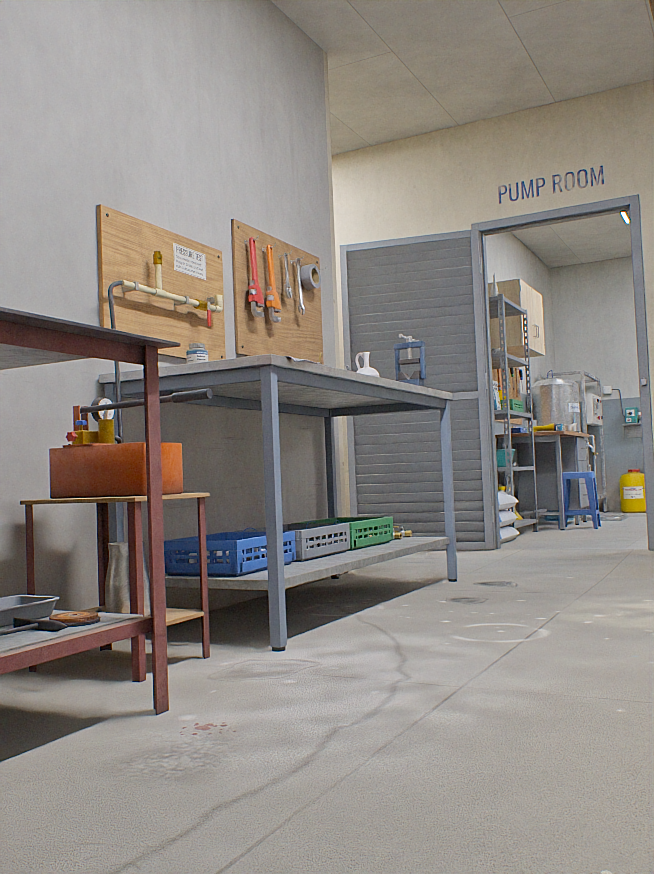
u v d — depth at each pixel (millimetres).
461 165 5339
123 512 2700
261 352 3591
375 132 5418
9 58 2456
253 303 3459
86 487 2259
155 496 1812
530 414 6558
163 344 1821
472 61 4530
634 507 8496
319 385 2694
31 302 2479
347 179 5712
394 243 5370
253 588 2448
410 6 3973
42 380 2501
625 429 8875
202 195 3296
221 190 3418
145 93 3013
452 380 5258
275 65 3878
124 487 2198
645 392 4797
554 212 5058
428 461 5294
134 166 2936
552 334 9197
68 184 2643
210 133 3370
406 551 3302
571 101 5028
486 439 5164
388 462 5364
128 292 2836
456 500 5235
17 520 2387
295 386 3016
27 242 2479
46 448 2500
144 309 2906
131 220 2871
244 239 3520
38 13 2569
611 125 4918
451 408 5258
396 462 5351
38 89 2552
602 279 9020
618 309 8937
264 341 3618
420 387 3457
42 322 1527
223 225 3417
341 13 4009
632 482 8509
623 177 4881
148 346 1819
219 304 3220
